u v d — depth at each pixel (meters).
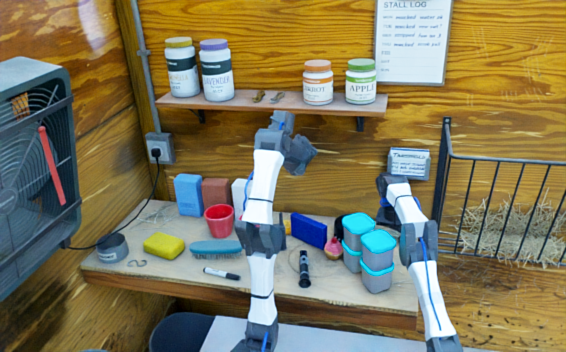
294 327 1.406
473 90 1.482
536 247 1.593
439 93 1.512
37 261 1.230
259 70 1.625
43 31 1.401
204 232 1.781
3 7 1.257
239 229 1.107
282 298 1.476
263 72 1.625
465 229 1.721
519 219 1.647
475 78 1.464
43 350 1.500
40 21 1.387
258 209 1.108
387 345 1.330
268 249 1.145
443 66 1.454
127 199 1.905
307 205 1.841
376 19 1.438
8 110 1.037
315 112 1.465
